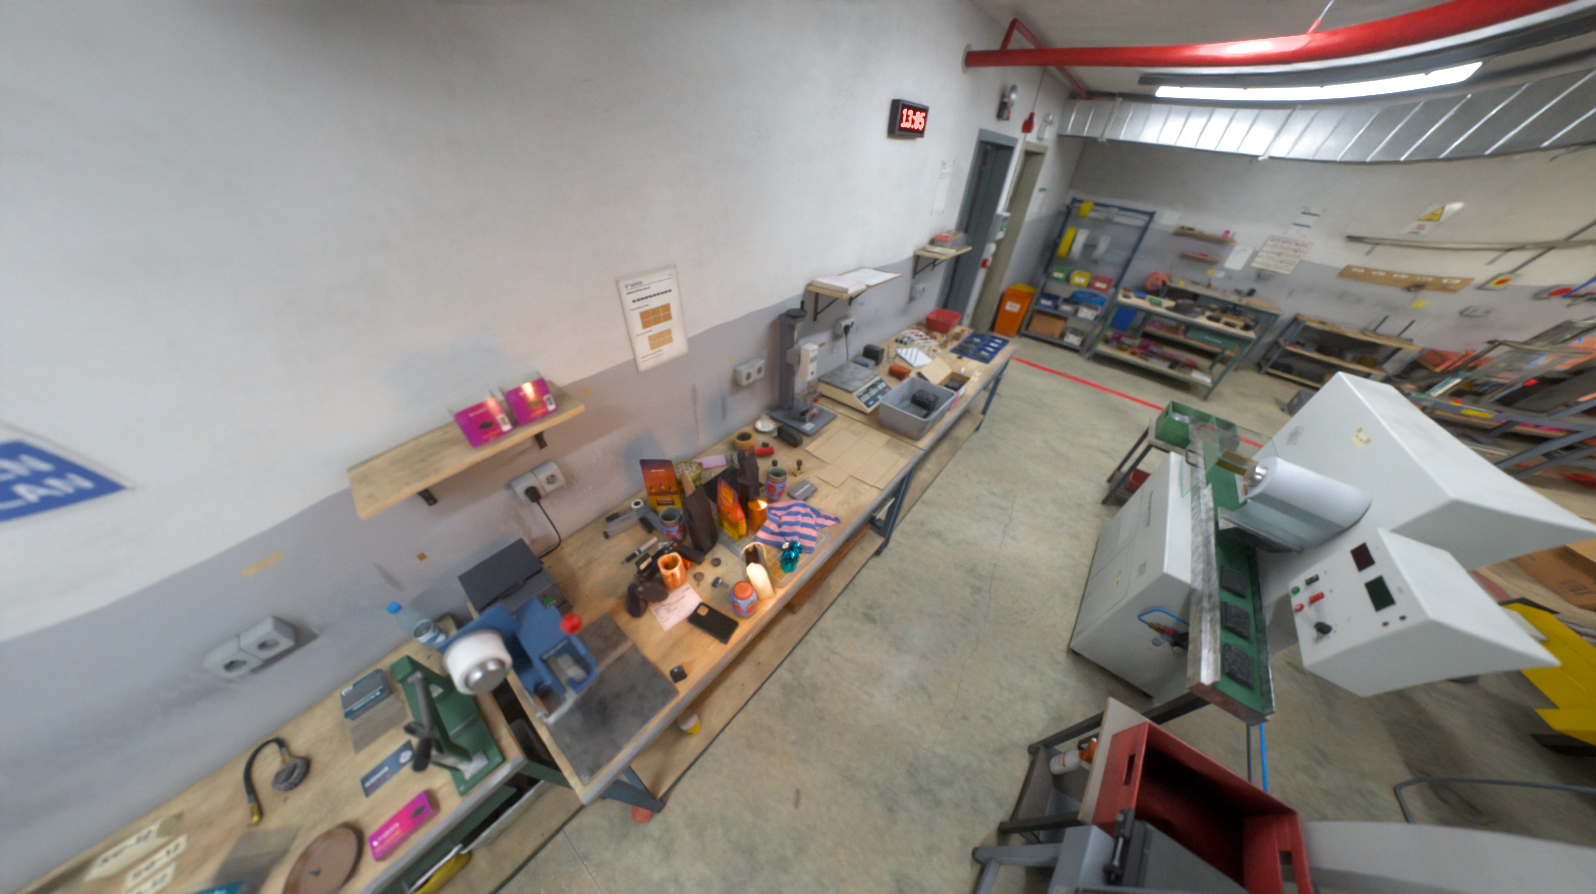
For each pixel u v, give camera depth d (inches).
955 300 155.41
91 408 19.06
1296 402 148.12
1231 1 53.34
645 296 47.01
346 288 26.08
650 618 45.93
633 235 42.25
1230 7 55.05
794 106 49.19
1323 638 33.66
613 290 43.69
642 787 53.15
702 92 39.47
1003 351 104.92
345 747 33.47
